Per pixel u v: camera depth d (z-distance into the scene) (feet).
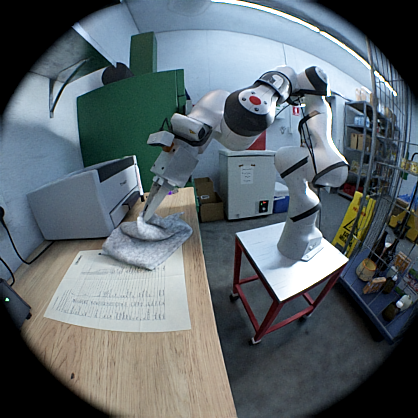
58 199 0.888
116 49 2.097
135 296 0.664
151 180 2.401
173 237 1.149
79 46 0.558
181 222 1.269
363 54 2.395
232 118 0.788
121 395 0.196
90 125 1.751
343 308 2.121
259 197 5.756
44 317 0.359
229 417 0.170
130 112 1.844
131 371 0.303
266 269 1.550
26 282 0.499
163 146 0.935
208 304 0.646
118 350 0.375
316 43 3.307
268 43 4.178
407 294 1.059
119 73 1.663
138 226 0.933
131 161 1.748
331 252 1.601
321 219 5.724
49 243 1.008
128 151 2.117
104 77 1.613
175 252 1.007
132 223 1.185
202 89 5.180
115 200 1.296
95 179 0.937
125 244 0.958
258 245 1.941
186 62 4.447
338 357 1.223
